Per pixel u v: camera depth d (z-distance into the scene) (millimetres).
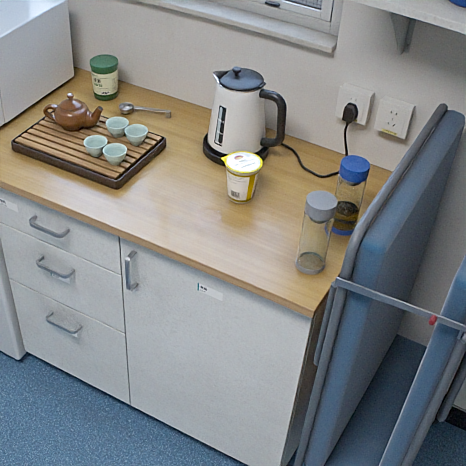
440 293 2111
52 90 2148
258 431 2063
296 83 1906
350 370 1574
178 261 1764
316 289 1620
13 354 2520
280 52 1868
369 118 1860
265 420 2009
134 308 1990
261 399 1954
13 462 2313
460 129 1608
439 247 2008
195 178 1883
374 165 1941
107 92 2112
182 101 2138
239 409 2041
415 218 1495
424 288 2132
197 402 2132
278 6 1820
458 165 1809
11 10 1963
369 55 1740
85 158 1880
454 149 1643
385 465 1712
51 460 2322
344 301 1426
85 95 2157
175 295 1857
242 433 2114
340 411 1701
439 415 1533
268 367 1848
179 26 1976
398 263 1539
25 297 2263
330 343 1516
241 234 1739
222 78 1802
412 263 1789
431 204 1655
